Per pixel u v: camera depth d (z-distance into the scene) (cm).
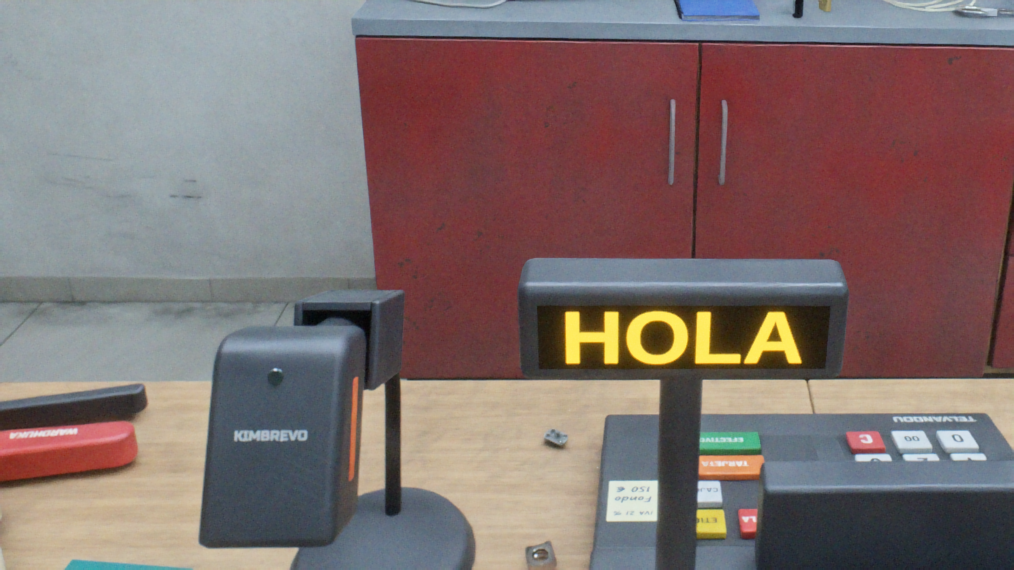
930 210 205.8
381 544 70.4
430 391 88.3
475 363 213.3
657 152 198.5
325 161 241.8
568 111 194.7
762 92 195.2
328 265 251.4
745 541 64.9
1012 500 58.2
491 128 195.1
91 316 245.7
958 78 196.1
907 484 57.9
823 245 207.5
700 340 48.6
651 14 193.8
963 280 211.9
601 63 191.6
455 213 201.0
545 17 190.1
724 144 194.1
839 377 227.5
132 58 230.8
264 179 242.7
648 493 70.4
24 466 76.4
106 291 250.1
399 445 72.9
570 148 197.4
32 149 237.3
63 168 239.3
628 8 196.8
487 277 206.4
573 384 89.8
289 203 245.1
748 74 193.8
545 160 198.0
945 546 59.1
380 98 192.0
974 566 59.8
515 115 194.5
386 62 189.6
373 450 81.5
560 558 72.2
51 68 230.7
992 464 59.6
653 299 47.8
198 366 229.7
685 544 53.7
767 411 87.4
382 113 193.0
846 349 216.5
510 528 74.6
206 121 236.9
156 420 83.9
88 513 74.6
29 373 225.6
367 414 85.4
